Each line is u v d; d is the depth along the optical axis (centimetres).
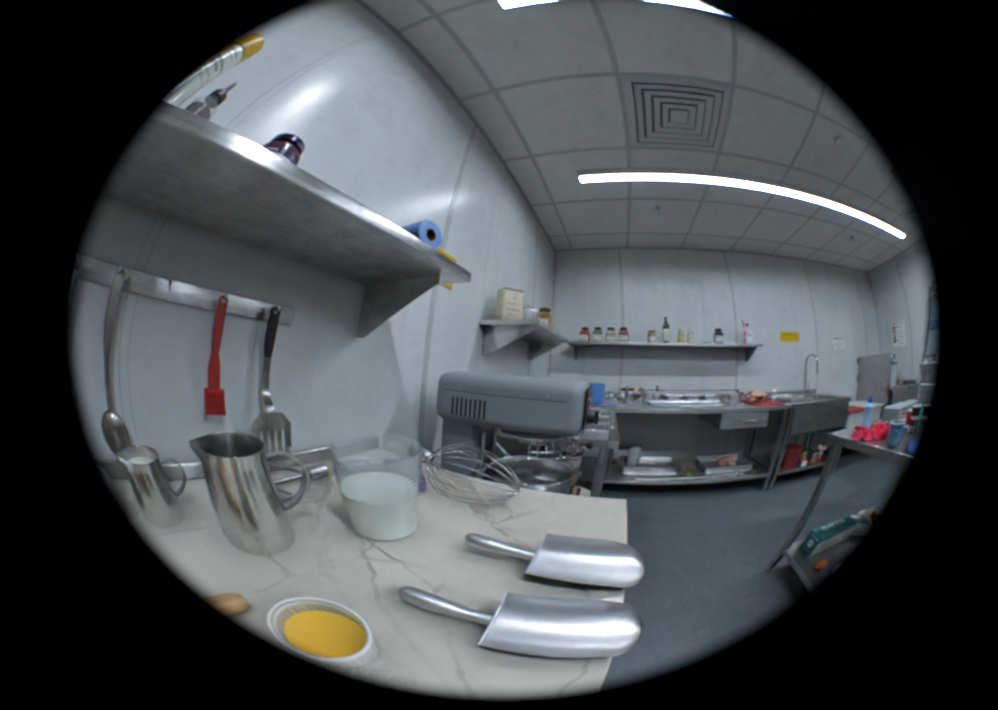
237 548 9.5
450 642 6.7
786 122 37.5
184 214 16.4
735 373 193.7
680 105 66.0
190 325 23.5
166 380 18.1
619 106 81.1
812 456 106.5
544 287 242.0
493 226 136.0
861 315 115.5
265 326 38.7
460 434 74.5
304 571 11.9
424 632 7.7
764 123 49.2
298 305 45.9
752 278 197.3
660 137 95.6
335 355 55.5
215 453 16.5
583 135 110.3
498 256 143.4
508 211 156.0
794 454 108.0
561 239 256.1
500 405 67.9
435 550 23.9
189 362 23.1
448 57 55.6
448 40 43.8
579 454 198.7
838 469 72.8
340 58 26.6
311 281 48.4
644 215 187.4
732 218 154.1
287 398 42.6
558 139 117.0
